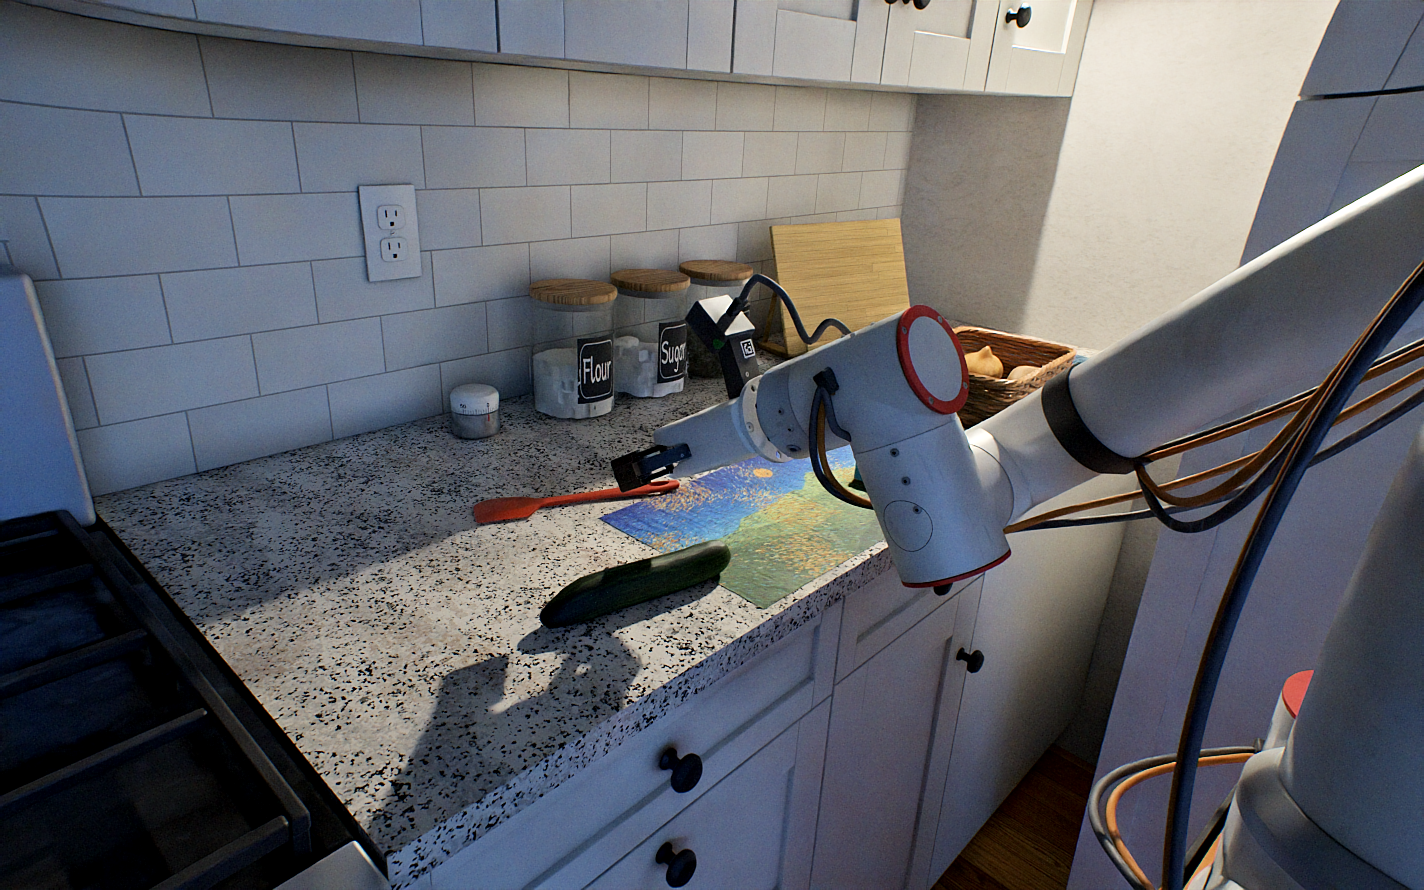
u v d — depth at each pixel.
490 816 0.570
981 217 1.785
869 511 0.969
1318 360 0.507
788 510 0.960
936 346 0.588
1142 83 1.531
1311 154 0.916
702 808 0.826
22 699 0.657
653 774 0.761
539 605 0.763
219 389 0.972
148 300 0.899
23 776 0.592
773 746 0.897
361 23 0.662
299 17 0.631
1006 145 1.716
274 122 0.935
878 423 0.582
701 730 0.799
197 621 0.724
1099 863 1.281
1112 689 1.833
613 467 0.772
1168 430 0.567
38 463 0.818
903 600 1.055
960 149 1.783
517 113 1.140
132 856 0.533
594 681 0.669
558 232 1.241
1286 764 0.448
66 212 0.836
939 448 0.576
